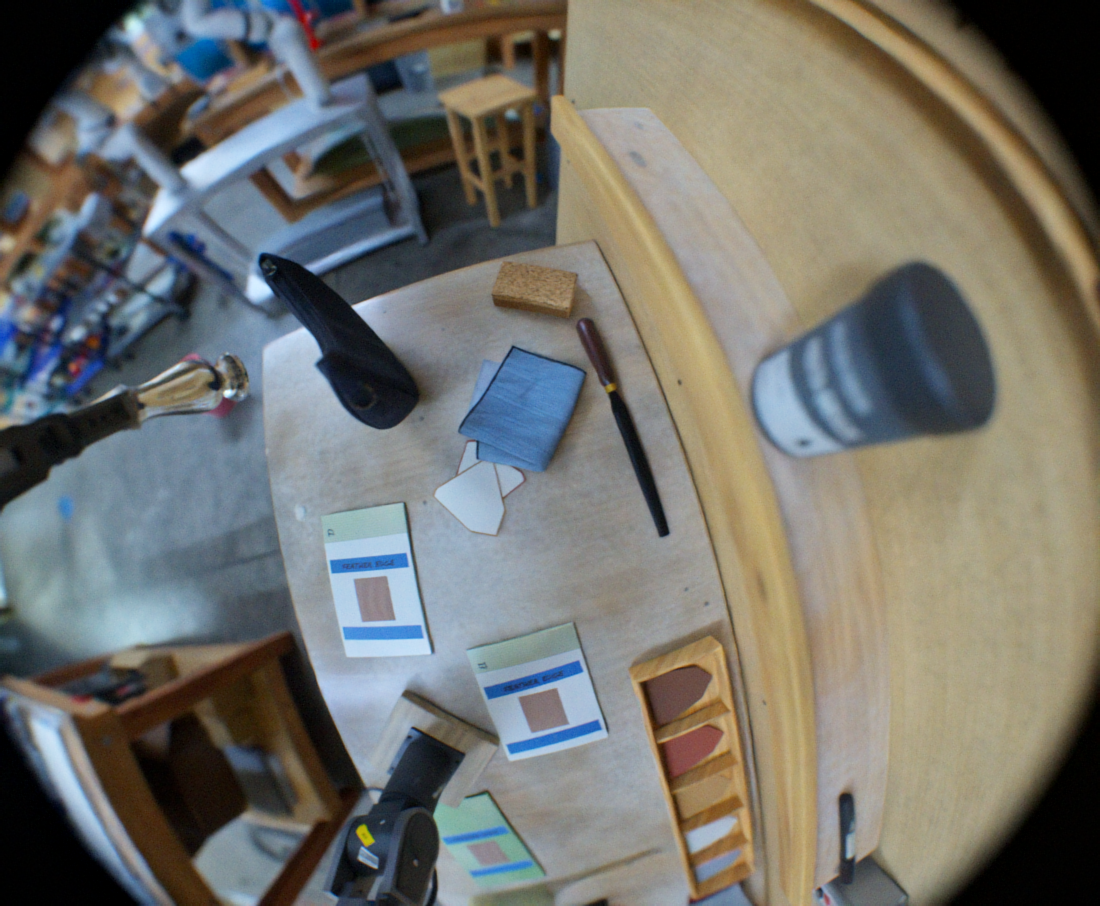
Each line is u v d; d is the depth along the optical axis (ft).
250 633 3.493
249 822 2.767
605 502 1.165
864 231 0.315
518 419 1.165
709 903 0.732
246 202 4.909
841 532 0.444
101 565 3.492
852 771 0.357
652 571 1.124
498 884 0.833
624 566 1.127
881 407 0.249
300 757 2.633
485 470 1.170
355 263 4.469
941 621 0.299
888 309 0.209
